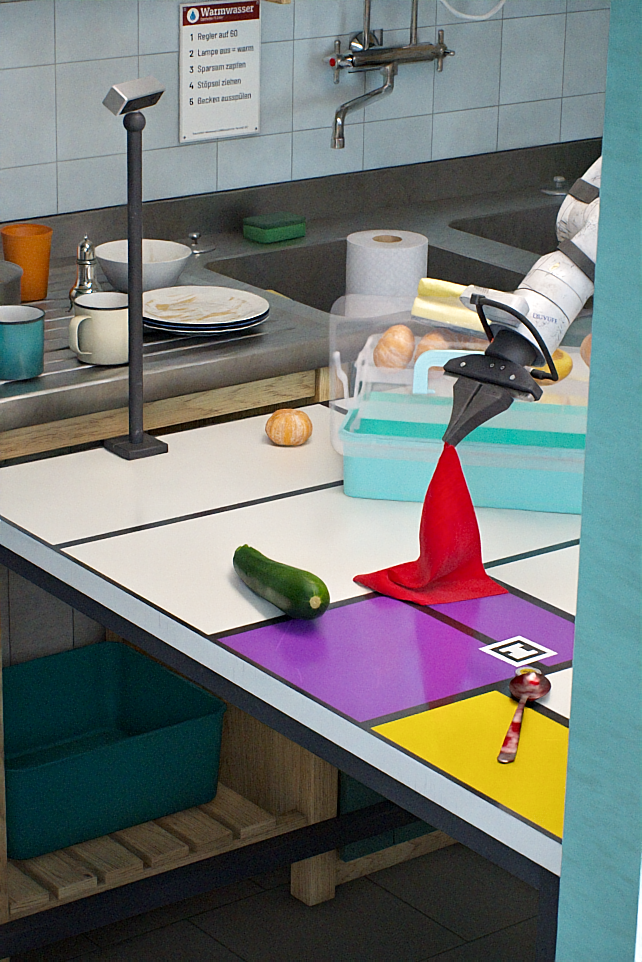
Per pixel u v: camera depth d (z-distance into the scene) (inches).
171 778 141.28
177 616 101.30
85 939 141.64
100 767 137.65
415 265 145.80
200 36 151.00
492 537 110.92
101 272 146.66
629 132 57.00
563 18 169.44
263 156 156.77
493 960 140.32
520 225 164.74
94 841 139.01
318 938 142.29
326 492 116.26
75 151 147.96
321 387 135.28
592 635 61.33
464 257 152.39
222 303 137.76
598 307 58.94
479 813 86.25
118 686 151.83
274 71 155.47
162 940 141.71
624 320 58.30
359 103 151.25
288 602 99.80
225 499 115.04
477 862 151.51
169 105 151.25
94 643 151.07
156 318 133.10
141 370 120.06
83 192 149.12
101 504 114.04
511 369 102.76
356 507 114.35
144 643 104.00
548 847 83.42
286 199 158.56
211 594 103.69
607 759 61.75
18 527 110.91
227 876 133.01
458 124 166.17
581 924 63.78
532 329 100.66
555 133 171.94
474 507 114.68
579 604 61.51
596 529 60.48
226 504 114.39
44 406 123.32
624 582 60.02
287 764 148.47
